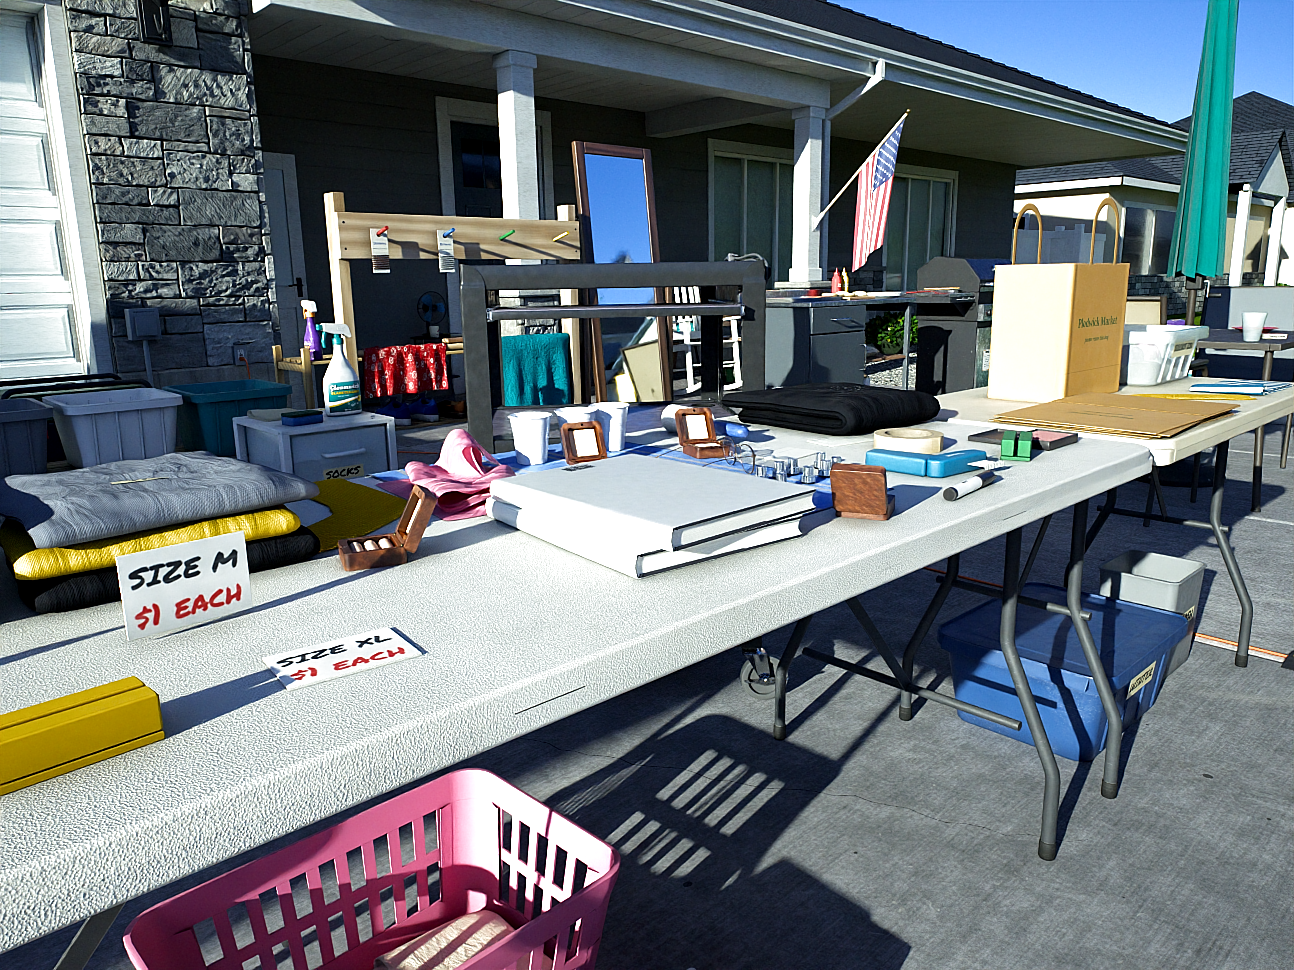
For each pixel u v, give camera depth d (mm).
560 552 966
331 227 2838
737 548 951
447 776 1476
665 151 9889
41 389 4115
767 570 895
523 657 698
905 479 1284
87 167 4843
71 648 730
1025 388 2043
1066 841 1672
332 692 643
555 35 6169
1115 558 2446
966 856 1634
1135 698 2047
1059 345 1971
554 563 929
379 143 7685
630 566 873
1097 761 1944
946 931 1448
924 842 1676
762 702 2239
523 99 6104
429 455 5509
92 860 476
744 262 2008
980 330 6385
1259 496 3910
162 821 498
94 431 2869
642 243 3753
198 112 5135
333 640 731
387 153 7752
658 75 6835
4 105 4805
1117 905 1501
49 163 4975
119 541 827
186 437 3286
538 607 804
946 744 2024
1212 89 4162
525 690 658
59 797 516
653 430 1736
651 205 3769
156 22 4838
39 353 5069
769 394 1755
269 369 5573
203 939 1457
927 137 12050
